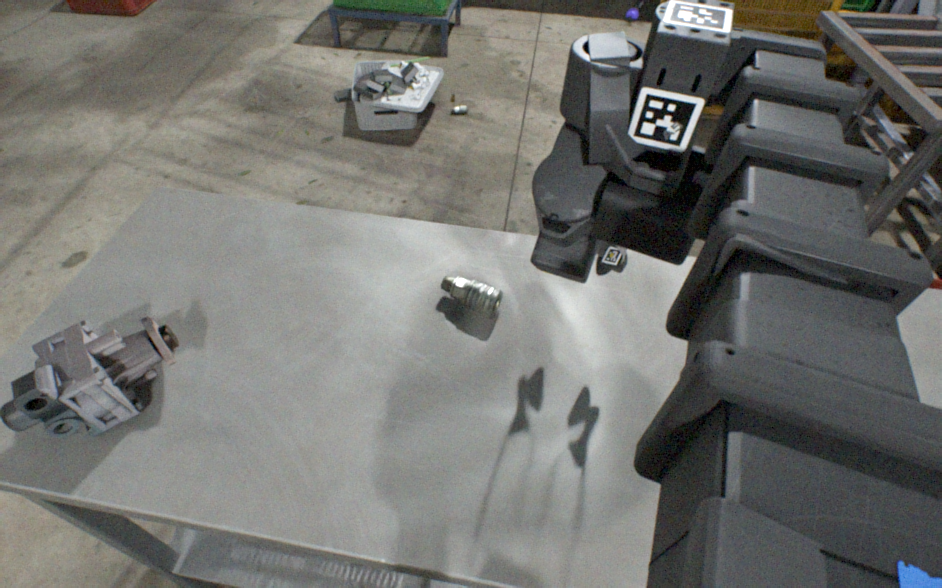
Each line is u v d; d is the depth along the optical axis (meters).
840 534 0.096
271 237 0.739
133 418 0.549
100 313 0.642
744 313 0.133
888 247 0.141
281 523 0.481
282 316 0.644
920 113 1.314
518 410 0.563
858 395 0.108
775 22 2.028
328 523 0.482
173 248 0.720
